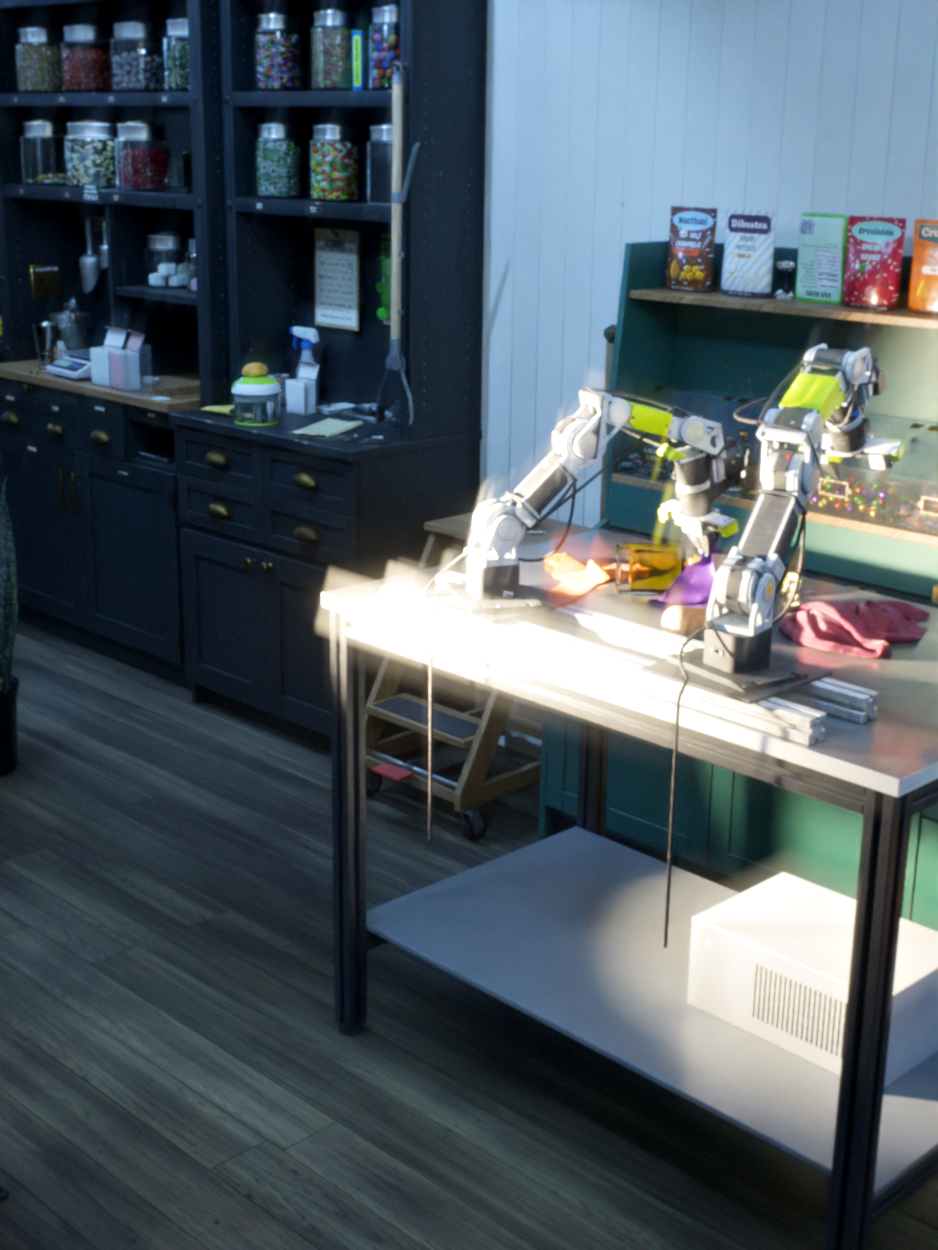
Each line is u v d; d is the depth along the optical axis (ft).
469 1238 8.796
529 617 9.354
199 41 15.384
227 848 13.498
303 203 15.057
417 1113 9.906
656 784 12.627
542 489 9.117
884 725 7.834
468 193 14.506
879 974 7.515
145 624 17.429
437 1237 8.801
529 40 13.940
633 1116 9.904
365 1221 8.922
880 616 9.239
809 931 9.362
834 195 12.183
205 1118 9.827
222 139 15.787
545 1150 9.563
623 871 11.387
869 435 8.741
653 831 12.720
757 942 9.227
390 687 14.448
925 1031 9.040
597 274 13.921
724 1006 9.463
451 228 14.450
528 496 9.108
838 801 7.483
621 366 13.012
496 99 14.331
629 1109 9.974
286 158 15.387
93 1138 9.619
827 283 12.020
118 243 17.263
